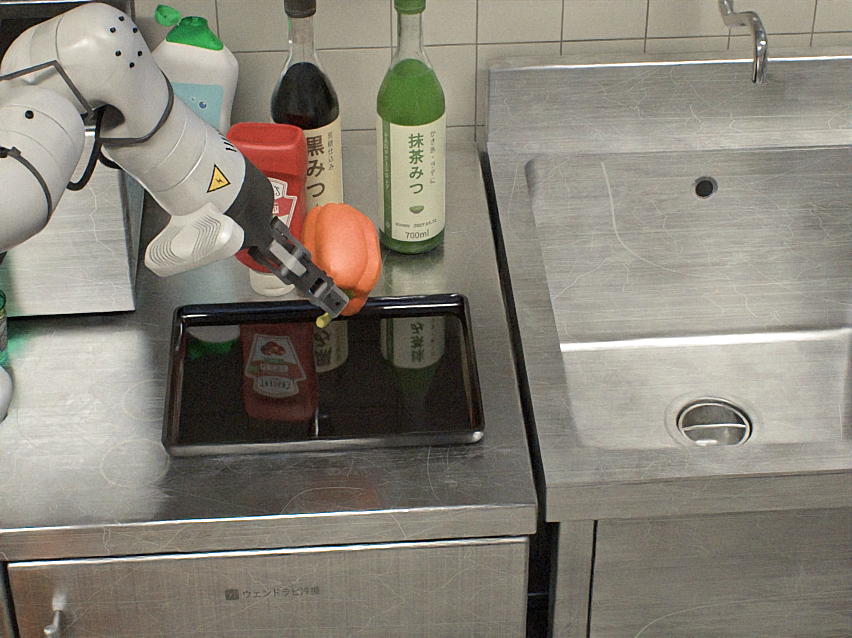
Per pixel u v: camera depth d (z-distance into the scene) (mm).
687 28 1941
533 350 1648
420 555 1498
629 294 2051
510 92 1927
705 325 2085
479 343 1657
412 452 1529
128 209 1648
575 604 1611
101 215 1613
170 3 1878
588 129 1960
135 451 1529
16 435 1547
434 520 1477
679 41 1949
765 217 2004
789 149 1956
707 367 2049
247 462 1518
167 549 1473
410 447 1534
